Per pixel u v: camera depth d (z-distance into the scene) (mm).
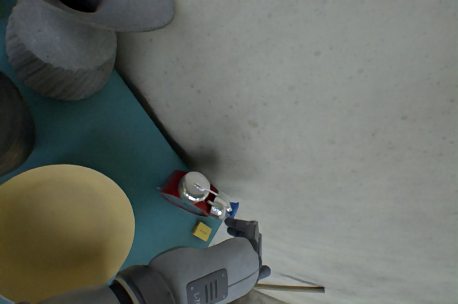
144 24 140
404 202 242
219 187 490
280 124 264
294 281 831
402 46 135
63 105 248
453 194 191
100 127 293
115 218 280
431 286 346
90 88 215
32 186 199
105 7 137
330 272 553
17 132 117
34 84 168
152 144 374
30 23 125
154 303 100
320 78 194
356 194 280
